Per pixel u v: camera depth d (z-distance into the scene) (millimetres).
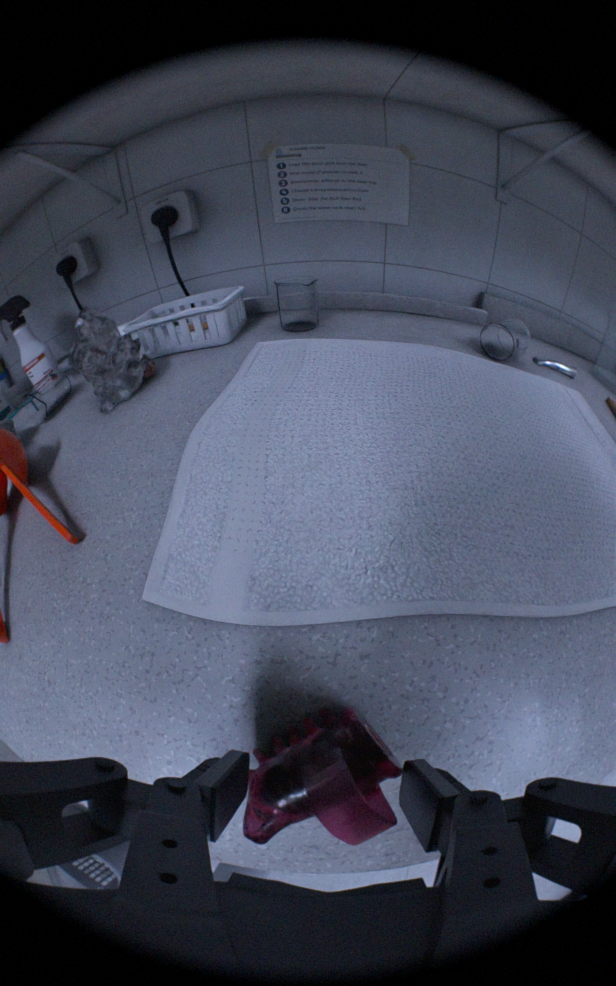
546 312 310
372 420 194
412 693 102
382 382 223
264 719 100
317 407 205
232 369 260
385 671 109
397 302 342
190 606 126
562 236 156
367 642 117
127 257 270
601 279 180
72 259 212
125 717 96
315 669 112
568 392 231
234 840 61
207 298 315
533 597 113
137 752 86
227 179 185
